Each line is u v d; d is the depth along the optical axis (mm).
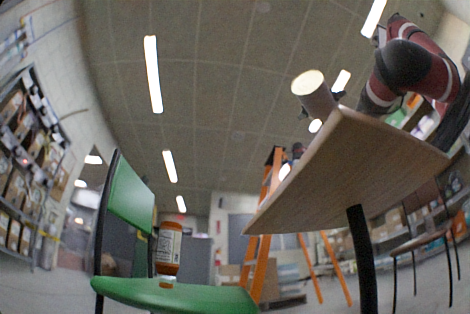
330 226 858
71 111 1586
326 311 996
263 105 2626
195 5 1393
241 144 3375
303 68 2079
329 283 2484
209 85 2317
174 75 2141
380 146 285
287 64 2048
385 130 249
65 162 1579
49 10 476
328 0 1253
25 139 724
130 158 3666
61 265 1305
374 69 265
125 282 297
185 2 1346
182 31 1645
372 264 424
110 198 400
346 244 2781
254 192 5142
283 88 2365
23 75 442
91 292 939
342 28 1519
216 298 297
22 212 552
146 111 2613
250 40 1793
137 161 3773
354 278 2201
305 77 331
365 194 498
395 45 177
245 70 2140
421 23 947
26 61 534
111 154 2923
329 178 384
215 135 3158
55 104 1233
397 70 197
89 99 1956
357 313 709
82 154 1980
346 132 257
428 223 473
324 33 1627
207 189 4933
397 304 512
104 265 1667
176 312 227
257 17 1547
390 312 467
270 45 1840
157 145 3331
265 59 2004
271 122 2918
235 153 3601
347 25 1468
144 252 3041
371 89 313
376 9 1101
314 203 517
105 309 706
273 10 1464
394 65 197
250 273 1744
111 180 417
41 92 741
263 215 586
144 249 3061
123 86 2162
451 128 248
